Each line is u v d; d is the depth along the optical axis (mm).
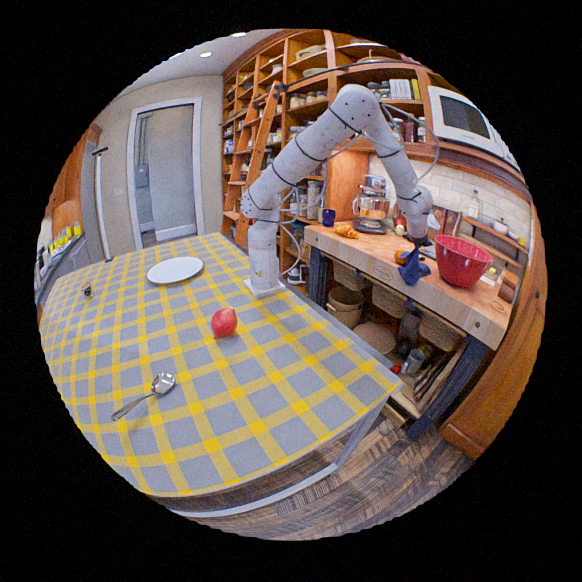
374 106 320
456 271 702
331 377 487
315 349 567
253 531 487
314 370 506
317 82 1175
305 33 881
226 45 1221
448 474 640
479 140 474
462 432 822
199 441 330
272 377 486
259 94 1578
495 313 585
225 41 1059
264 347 570
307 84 1214
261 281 773
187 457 293
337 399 433
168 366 486
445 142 647
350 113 346
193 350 544
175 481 236
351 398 434
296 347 573
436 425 1045
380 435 1070
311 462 952
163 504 478
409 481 732
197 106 2445
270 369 507
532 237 499
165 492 200
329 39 775
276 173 528
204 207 3309
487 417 676
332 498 735
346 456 682
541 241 352
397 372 1228
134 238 2845
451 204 1058
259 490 786
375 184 1139
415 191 519
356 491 758
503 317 558
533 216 419
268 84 1783
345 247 1143
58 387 270
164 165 3561
